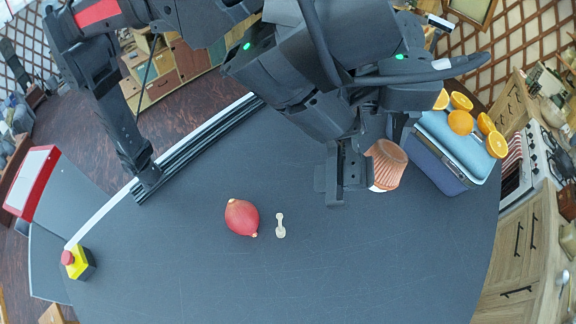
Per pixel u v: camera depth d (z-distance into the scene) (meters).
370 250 0.423
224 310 0.349
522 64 1.474
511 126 1.171
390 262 0.404
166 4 0.088
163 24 0.110
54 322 0.473
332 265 0.407
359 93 0.158
